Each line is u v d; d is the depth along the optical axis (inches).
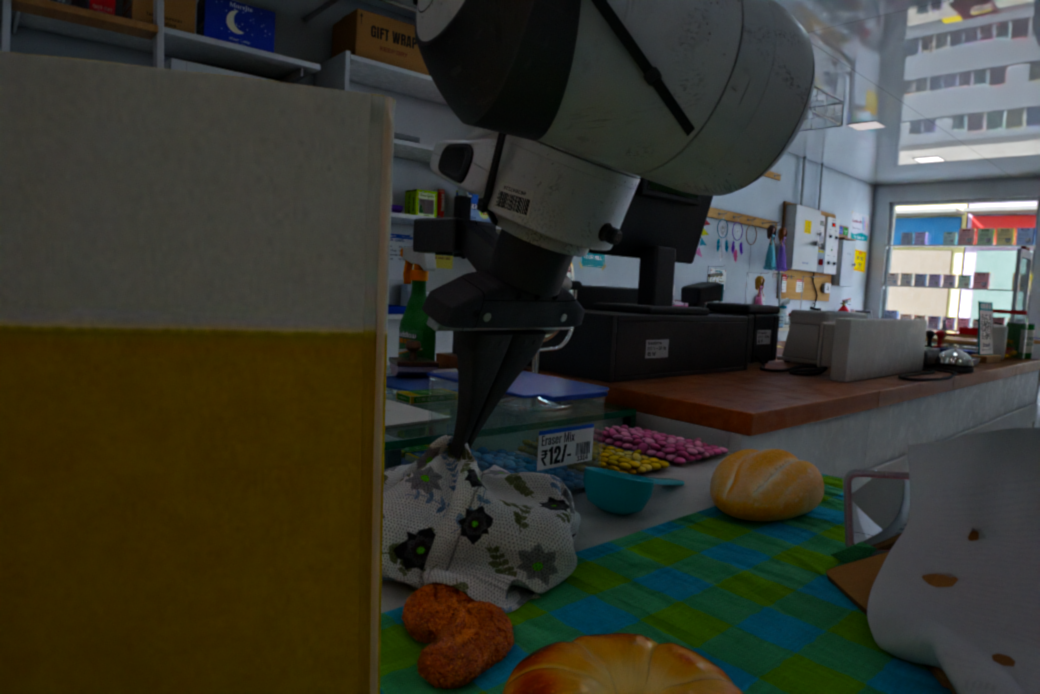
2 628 6.45
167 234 6.63
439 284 128.69
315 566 7.52
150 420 6.76
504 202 14.78
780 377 47.49
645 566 18.22
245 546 7.23
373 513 7.77
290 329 7.15
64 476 6.53
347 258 7.29
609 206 14.80
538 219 14.54
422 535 16.35
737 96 10.50
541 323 17.28
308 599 7.53
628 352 41.43
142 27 74.93
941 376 53.56
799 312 57.84
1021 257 176.43
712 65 10.09
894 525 19.28
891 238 258.21
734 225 195.04
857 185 248.89
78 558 6.64
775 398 37.31
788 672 13.14
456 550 16.13
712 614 15.56
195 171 6.66
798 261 214.27
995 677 11.19
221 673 7.27
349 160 7.18
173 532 6.95
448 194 127.82
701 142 10.93
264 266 6.99
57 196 6.25
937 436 54.11
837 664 13.48
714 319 47.36
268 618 7.39
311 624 7.57
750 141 11.09
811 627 15.05
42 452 6.43
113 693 6.89
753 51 10.34
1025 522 16.42
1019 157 193.69
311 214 7.10
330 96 7.04
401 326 48.32
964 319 236.68
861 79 136.92
